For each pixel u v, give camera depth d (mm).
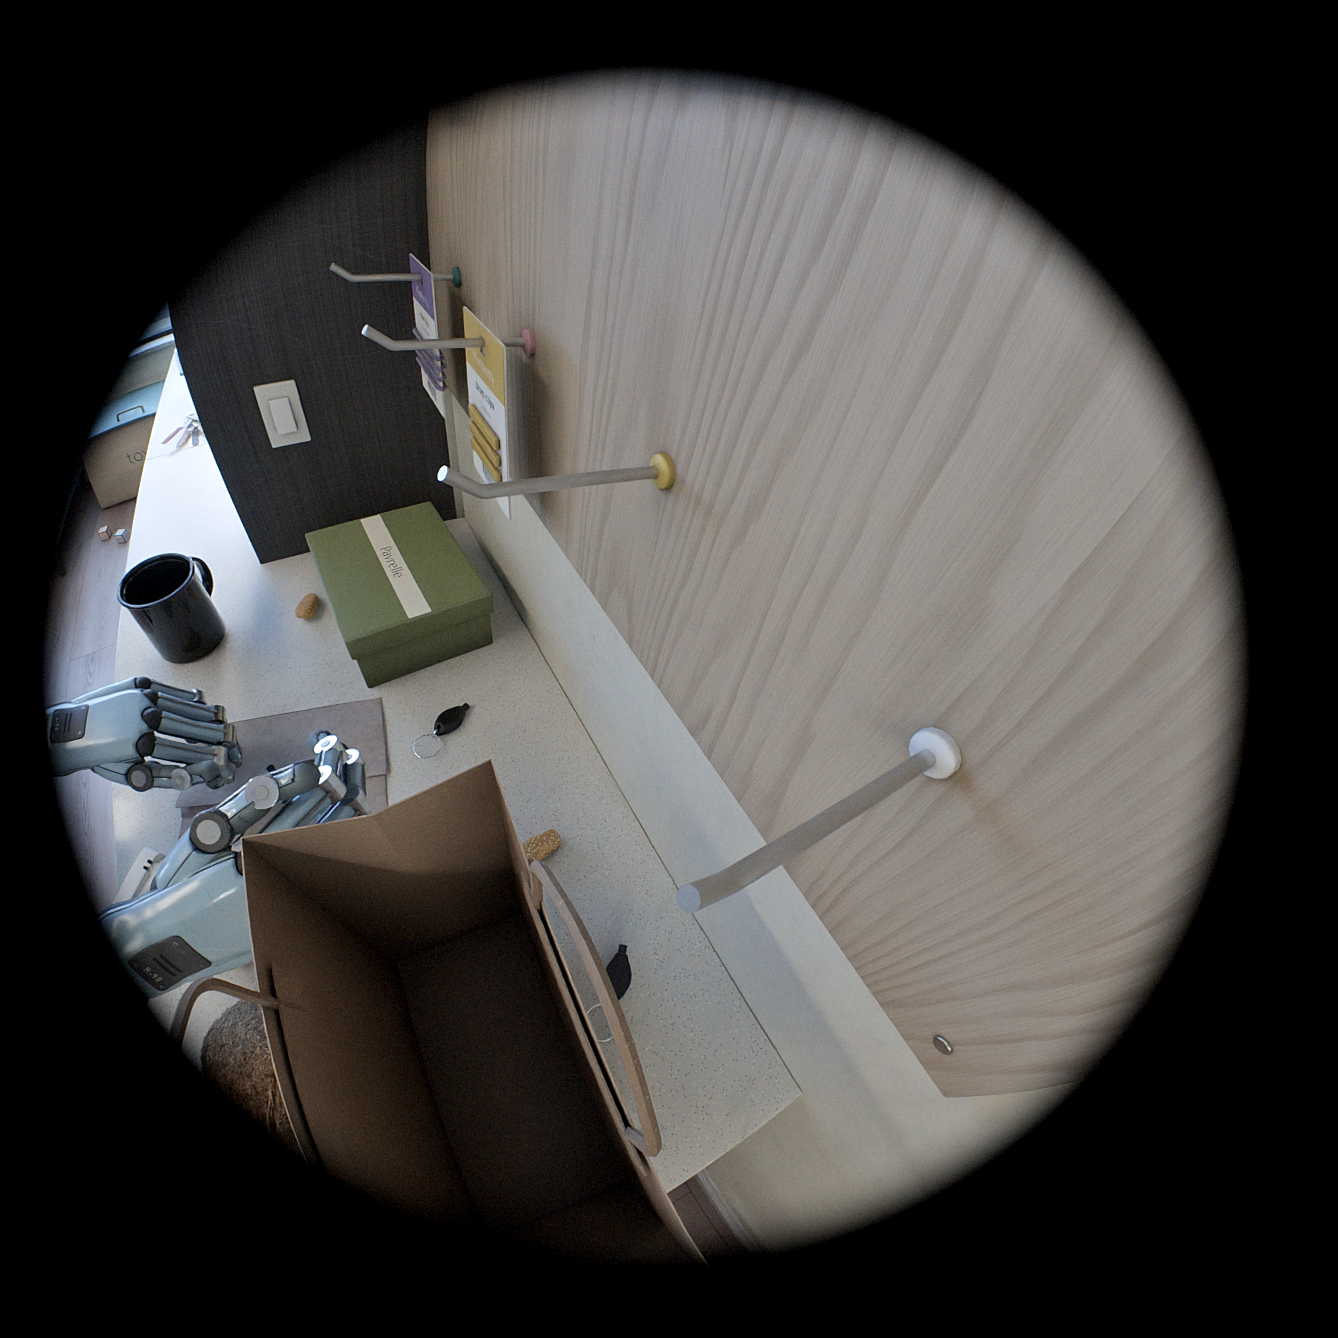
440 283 491
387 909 305
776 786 264
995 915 169
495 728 562
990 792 159
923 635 165
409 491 705
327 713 539
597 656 476
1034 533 125
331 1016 223
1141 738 115
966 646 153
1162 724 110
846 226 137
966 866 175
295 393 534
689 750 373
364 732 529
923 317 130
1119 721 119
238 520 710
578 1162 338
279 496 612
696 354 213
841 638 196
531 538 534
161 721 380
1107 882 131
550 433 369
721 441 218
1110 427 102
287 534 653
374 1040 272
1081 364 102
